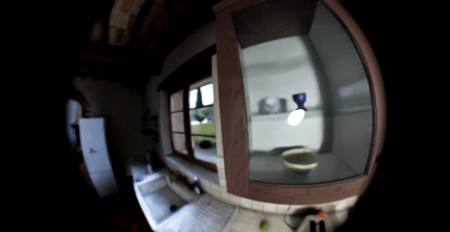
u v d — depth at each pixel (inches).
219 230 11.99
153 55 42.88
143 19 18.29
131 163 39.52
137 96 78.08
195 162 43.09
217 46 9.66
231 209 19.79
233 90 8.53
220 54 9.39
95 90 31.88
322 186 3.76
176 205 24.45
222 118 9.14
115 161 44.74
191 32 36.21
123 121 61.73
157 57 48.78
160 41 36.05
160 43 36.07
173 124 51.72
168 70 45.91
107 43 15.53
